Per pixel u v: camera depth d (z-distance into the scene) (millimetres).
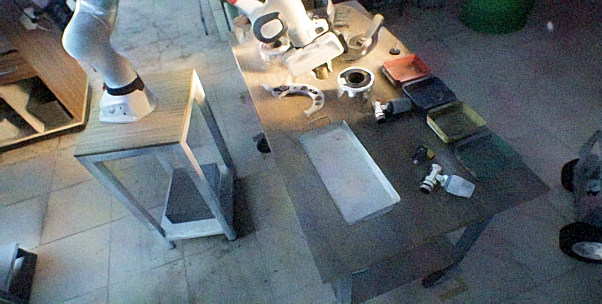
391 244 857
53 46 2371
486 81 2519
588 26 2872
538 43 2772
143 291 1696
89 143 1213
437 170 946
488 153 1014
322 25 1056
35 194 2156
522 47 2754
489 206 905
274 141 1120
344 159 1044
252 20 1094
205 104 1590
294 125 1162
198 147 2312
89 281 1752
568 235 1538
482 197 924
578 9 3054
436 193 944
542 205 1831
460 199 925
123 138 1216
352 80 1193
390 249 849
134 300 1670
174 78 1429
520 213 1810
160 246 1850
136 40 3314
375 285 1337
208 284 1693
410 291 1596
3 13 1913
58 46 2446
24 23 2077
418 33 3006
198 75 2854
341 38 1251
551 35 2830
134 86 1209
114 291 1708
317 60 1140
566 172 1777
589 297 1520
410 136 1088
